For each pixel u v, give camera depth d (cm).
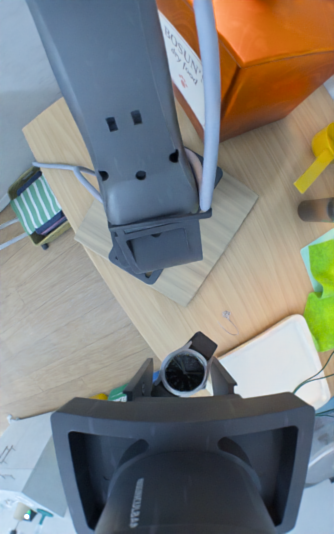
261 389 36.9
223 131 23.5
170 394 13.8
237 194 28.7
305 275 32.7
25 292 124.8
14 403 147.6
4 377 141.2
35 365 136.6
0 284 124.1
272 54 9.5
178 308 33.9
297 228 31.2
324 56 10.4
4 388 144.1
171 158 11.3
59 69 6.4
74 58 5.9
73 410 6.7
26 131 28.2
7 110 53.5
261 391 37.0
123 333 129.0
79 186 30.3
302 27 8.8
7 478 73.8
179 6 10.2
